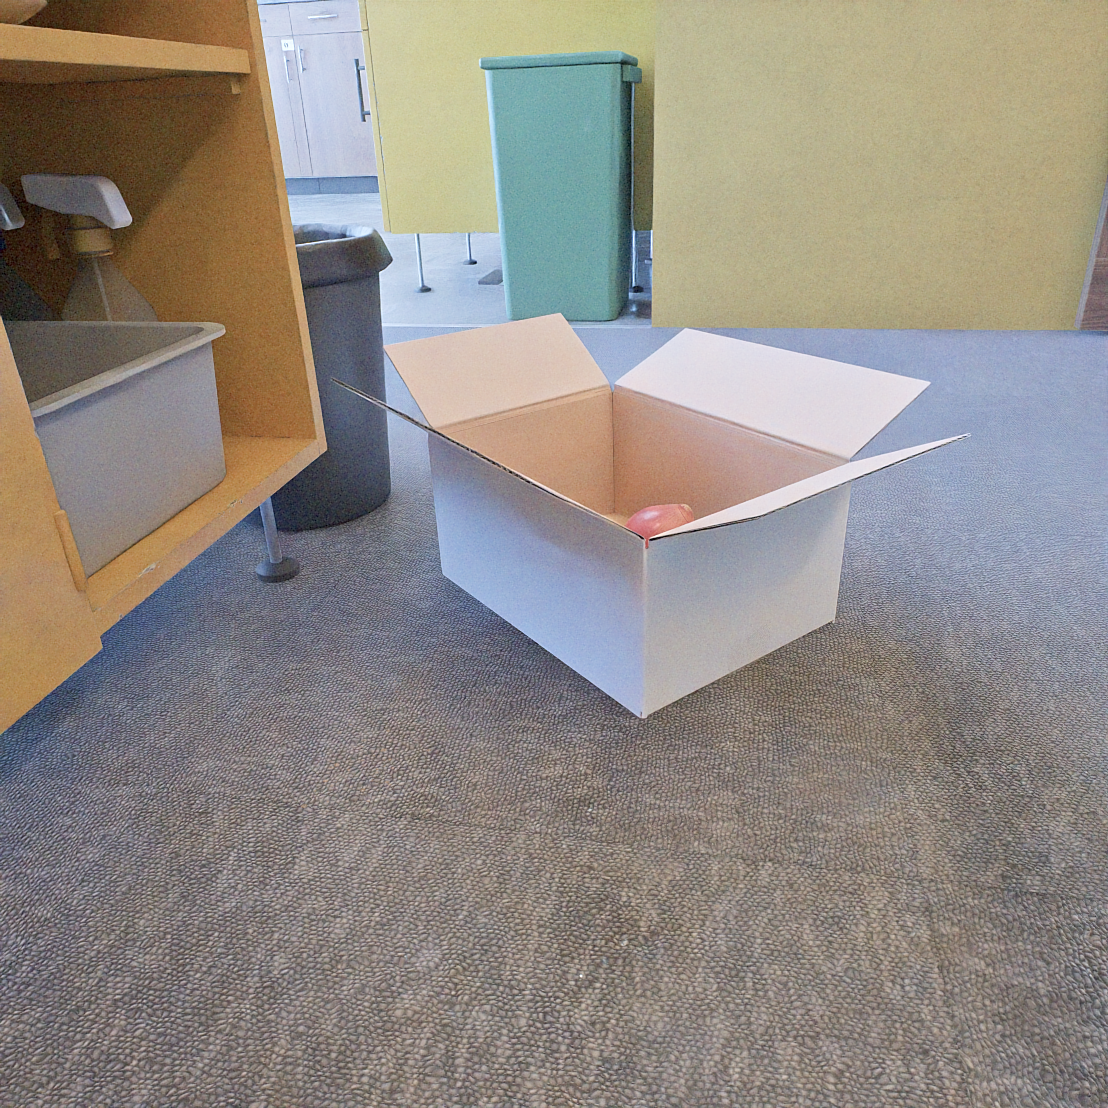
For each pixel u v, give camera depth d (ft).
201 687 2.379
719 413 2.704
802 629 2.465
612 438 3.149
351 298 2.992
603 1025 1.460
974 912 1.635
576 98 5.643
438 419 2.724
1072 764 1.984
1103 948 1.557
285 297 2.642
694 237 5.758
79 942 1.647
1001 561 2.854
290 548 3.132
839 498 2.353
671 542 2.012
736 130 5.438
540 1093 1.363
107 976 1.579
